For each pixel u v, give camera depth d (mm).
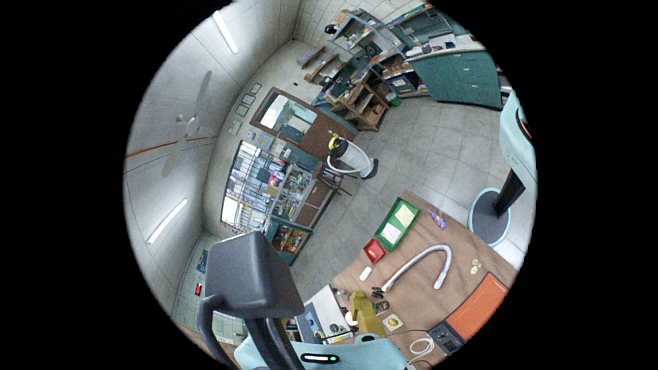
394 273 386
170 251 528
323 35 1150
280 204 2489
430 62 534
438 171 981
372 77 2059
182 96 331
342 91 2191
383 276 417
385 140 1881
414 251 368
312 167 2685
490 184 401
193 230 1549
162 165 422
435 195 946
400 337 153
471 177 615
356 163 1733
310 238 2596
